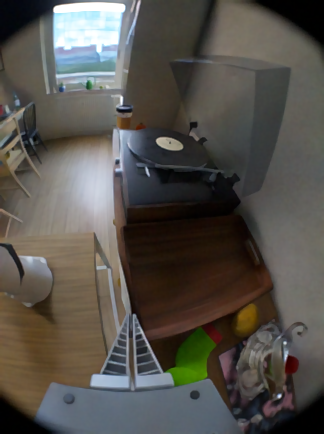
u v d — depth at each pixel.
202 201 0.361
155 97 0.695
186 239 0.393
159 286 0.309
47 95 1.299
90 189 1.486
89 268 0.441
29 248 0.413
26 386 0.153
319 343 0.165
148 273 0.321
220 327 0.278
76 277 0.413
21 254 0.391
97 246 0.596
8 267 0.206
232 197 0.399
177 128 0.890
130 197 0.317
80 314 0.352
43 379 0.192
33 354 0.229
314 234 0.238
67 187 1.436
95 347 0.306
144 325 0.254
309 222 0.250
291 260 0.301
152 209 0.327
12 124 0.741
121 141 0.455
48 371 0.215
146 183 0.352
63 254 0.442
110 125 2.077
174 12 0.258
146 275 0.317
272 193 0.353
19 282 0.238
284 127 0.264
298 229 0.282
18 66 0.736
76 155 1.781
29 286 0.276
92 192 1.469
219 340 0.256
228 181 0.439
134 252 0.342
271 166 0.339
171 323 0.266
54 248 0.444
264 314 0.308
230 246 0.410
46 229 1.120
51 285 0.370
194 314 0.285
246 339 0.263
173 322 0.268
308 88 0.156
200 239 0.402
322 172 0.201
